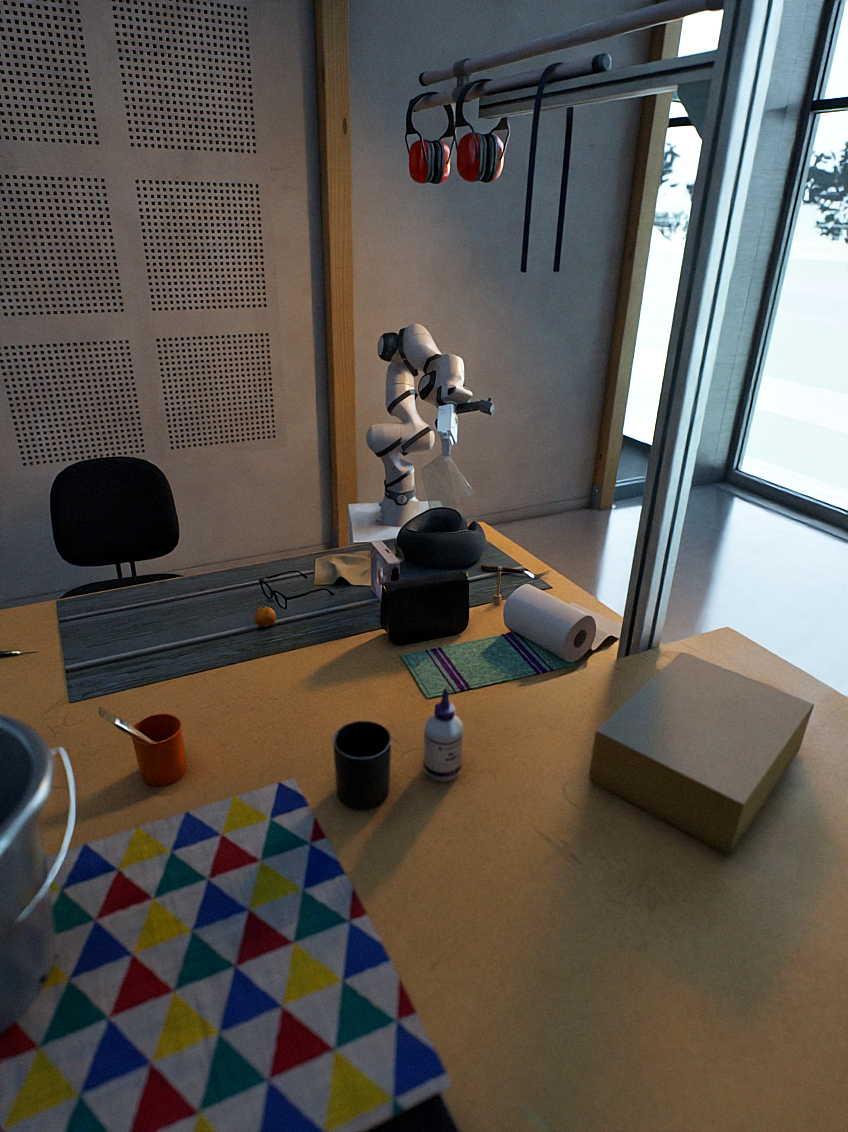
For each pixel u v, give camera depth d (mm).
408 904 925
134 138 2797
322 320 3408
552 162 3617
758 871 985
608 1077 746
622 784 1086
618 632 1805
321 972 840
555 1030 788
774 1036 787
